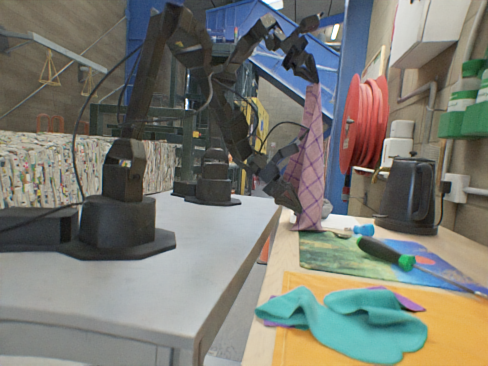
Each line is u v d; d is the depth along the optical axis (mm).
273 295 435
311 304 377
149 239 570
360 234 868
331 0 10864
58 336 345
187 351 315
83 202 524
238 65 1021
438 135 995
